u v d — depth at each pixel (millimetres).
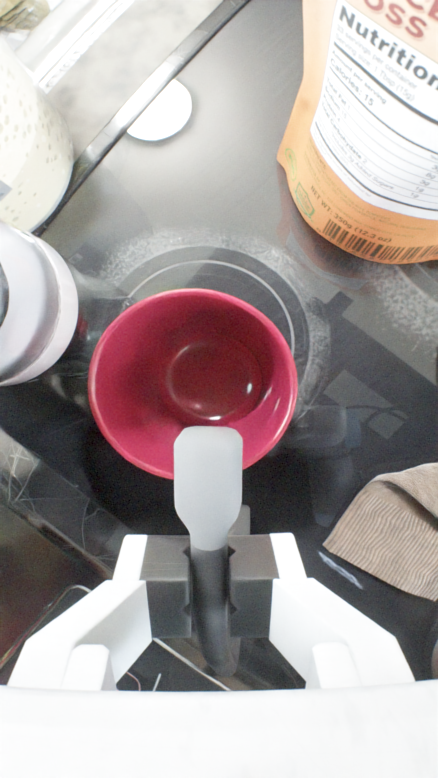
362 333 263
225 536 91
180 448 84
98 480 289
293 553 92
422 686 53
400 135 144
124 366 210
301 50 252
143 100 264
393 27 111
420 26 104
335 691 53
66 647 68
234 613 89
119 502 289
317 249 262
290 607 81
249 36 254
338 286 262
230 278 269
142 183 270
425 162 150
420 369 261
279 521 278
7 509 196
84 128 268
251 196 263
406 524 262
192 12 254
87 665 64
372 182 175
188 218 268
